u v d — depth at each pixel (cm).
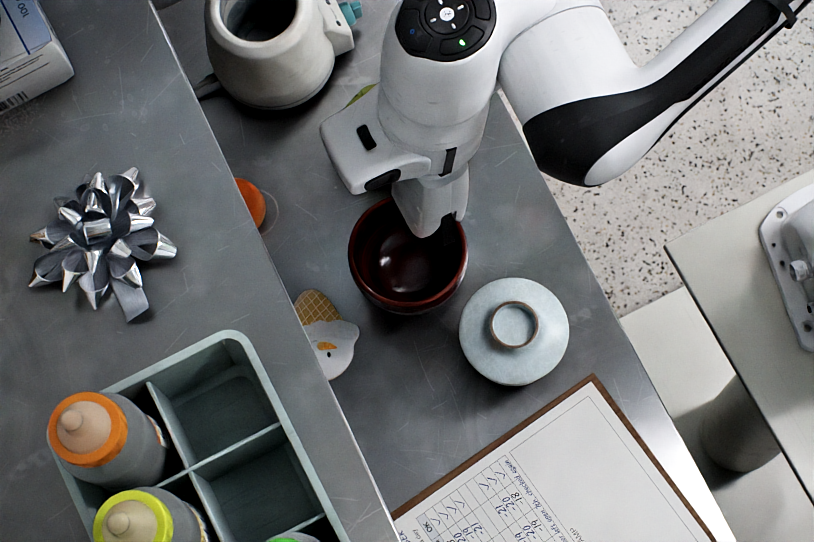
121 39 104.0
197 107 102.4
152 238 98.9
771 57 246.7
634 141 97.3
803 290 147.0
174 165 101.1
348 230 143.8
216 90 148.4
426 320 141.0
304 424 95.7
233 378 96.2
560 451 136.8
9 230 99.9
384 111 103.7
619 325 140.7
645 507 135.2
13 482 94.8
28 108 102.5
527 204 144.4
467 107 98.5
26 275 98.9
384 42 96.9
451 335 140.6
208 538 88.3
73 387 96.6
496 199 144.6
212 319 97.9
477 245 143.2
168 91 102.8
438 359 139.9
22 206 100.4
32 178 101.0
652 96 95.7
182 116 102.2
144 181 100.8
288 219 144.2
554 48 97.2
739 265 148.9
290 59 138.1
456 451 137.3
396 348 140.3
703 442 225.0
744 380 145.4
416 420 138.2
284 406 96.1
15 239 99.7
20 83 99.8
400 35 94.0
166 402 93.4
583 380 138.8
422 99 96.7
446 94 95.9
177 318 97.9
